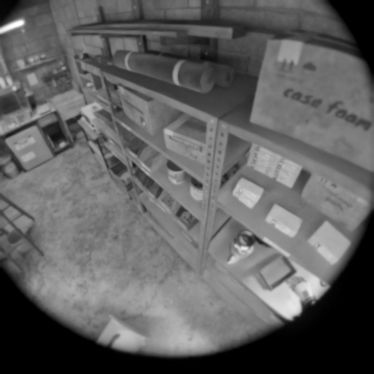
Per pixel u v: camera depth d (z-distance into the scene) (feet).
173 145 3.120
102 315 4.889
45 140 10.099
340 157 1.363
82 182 9.248
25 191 8.898
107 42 5.815
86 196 8.547
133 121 4.084
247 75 2.894
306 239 2.114
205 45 3.159
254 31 2.074
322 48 1.110
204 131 2.883
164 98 2.466
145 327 4.647
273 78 1.468
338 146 1.337
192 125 3.038
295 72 1.324
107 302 5.200
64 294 5.319
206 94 2.404
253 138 1.705
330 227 2.040
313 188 2.354
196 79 2.271
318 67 1.191
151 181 5.310
